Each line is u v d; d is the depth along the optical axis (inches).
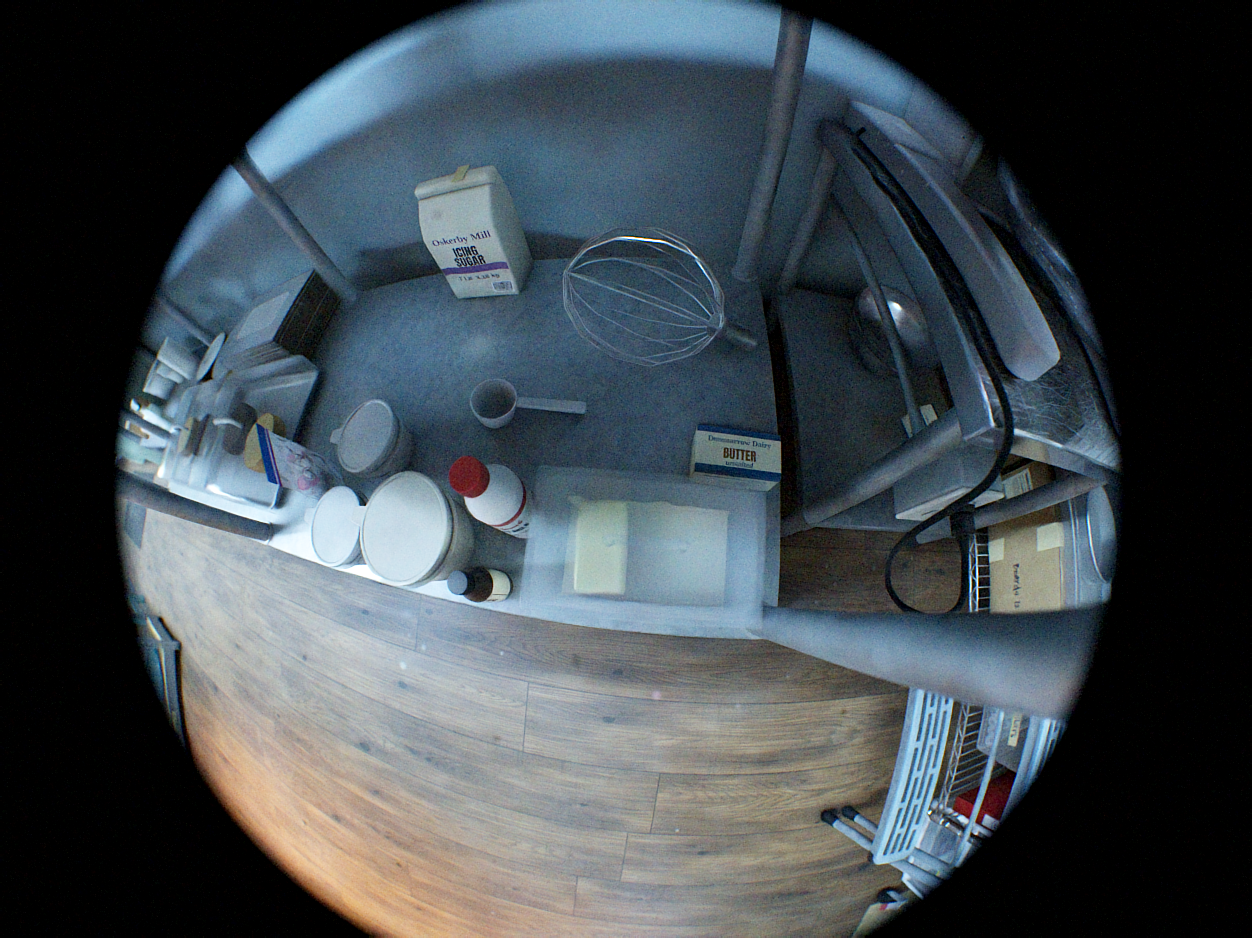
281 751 25.75
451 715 27.53
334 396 24.43
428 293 26.61
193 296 25.04
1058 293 5.13
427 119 15.57
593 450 20.93
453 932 18.31
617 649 28.61
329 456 22.72
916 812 12.80
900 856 11.64
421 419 22.65
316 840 21.69
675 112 16.08
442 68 11.59
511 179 22.30
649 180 22.17
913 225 8.90
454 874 21.75
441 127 16.56
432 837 23.30
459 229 18.94
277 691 28.28
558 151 19.88
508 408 22.07
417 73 11.42
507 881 21.65
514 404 20.40
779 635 12.34
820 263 26.77
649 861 22.15
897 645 5.48
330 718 27.41
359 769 25.63
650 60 12.31
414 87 12.52
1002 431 6.81
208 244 18.28
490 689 28.16
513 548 19.66
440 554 15.71
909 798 13.44
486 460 21.31
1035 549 15.60
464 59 11.30
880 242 22.13
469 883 21.40
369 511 16.61
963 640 3.78
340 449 18.88
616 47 11.48
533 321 24.19
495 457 21.31
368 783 25.13
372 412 19.38
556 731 26.80
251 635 30.53
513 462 21.12
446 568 17.34
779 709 25.84
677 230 26.85
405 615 30.51
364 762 25.92
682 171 20.95
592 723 26.86
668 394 21.60
